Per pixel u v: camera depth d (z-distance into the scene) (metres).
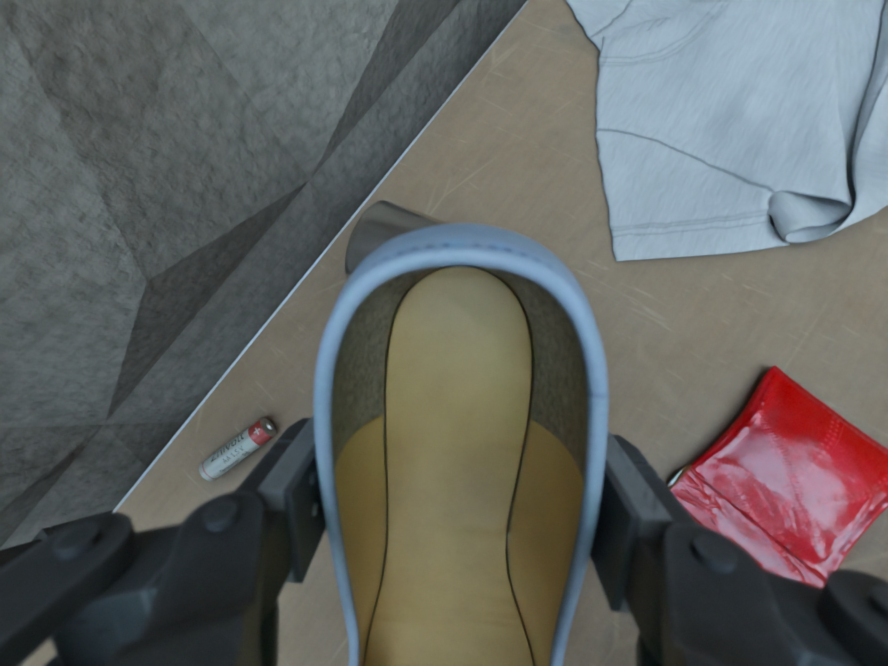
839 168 0.210
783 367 0.203
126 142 0.201
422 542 0.127
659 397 0.208
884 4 0.241
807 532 0.176
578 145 0.255
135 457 0.363
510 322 0.104
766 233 0.220
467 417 0.111
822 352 0.202
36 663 0.223
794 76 0.229
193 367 0.361
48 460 0.288
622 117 0.253
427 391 0.111
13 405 0.244
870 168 0.208
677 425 0.203
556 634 0.086
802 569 0.175
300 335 0.251
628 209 0.236
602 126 0.254
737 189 0.225
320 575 0.211
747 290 0.215
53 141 0.175
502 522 0.120
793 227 0.208
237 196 0.282
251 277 0.358
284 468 0.070
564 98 0.267
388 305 0.101
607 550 0.068
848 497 0.175
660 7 0.266
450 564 0.130
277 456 0.080
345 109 0.320
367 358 0.099
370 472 0.109
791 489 0.179
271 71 0.257
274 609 0.062
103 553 0.051
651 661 0.056
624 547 0.062
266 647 0.057
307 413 0.236
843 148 0.215
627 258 0.228
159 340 0.306
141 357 0.299
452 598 0.138
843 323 0.204
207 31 0.217
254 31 0.233
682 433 0.202
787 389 0.192
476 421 0.111
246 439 0.223
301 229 0.375
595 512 0.067
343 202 0.407
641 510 0.061
